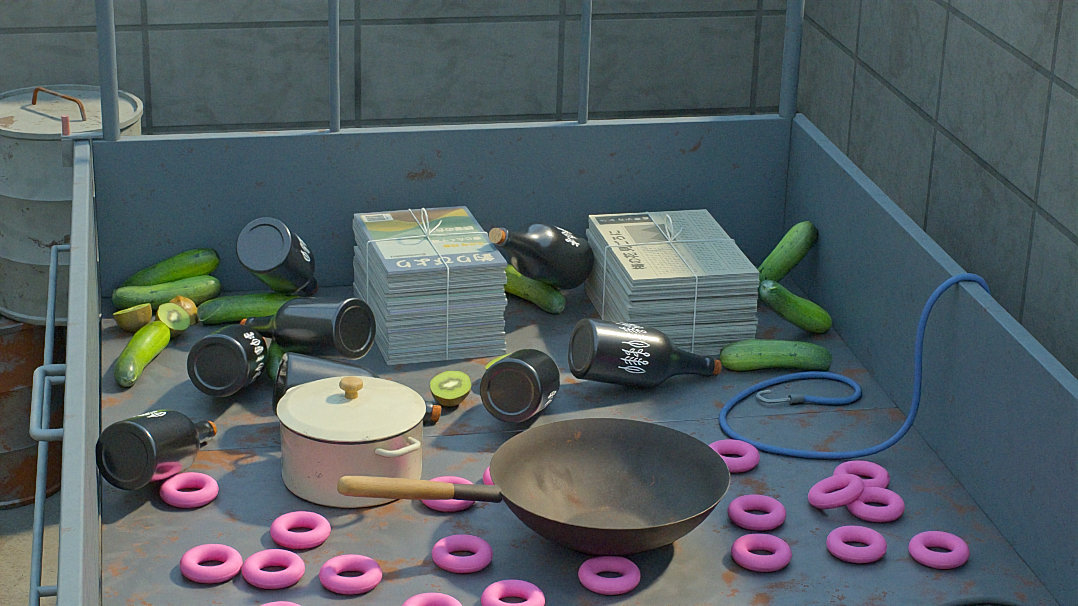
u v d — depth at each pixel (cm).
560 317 322.4
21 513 374.1
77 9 379.7
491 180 329.8
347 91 395.9
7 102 367.6
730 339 310.1
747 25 406.6
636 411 291.6
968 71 326.5
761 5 405.6
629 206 336.3
